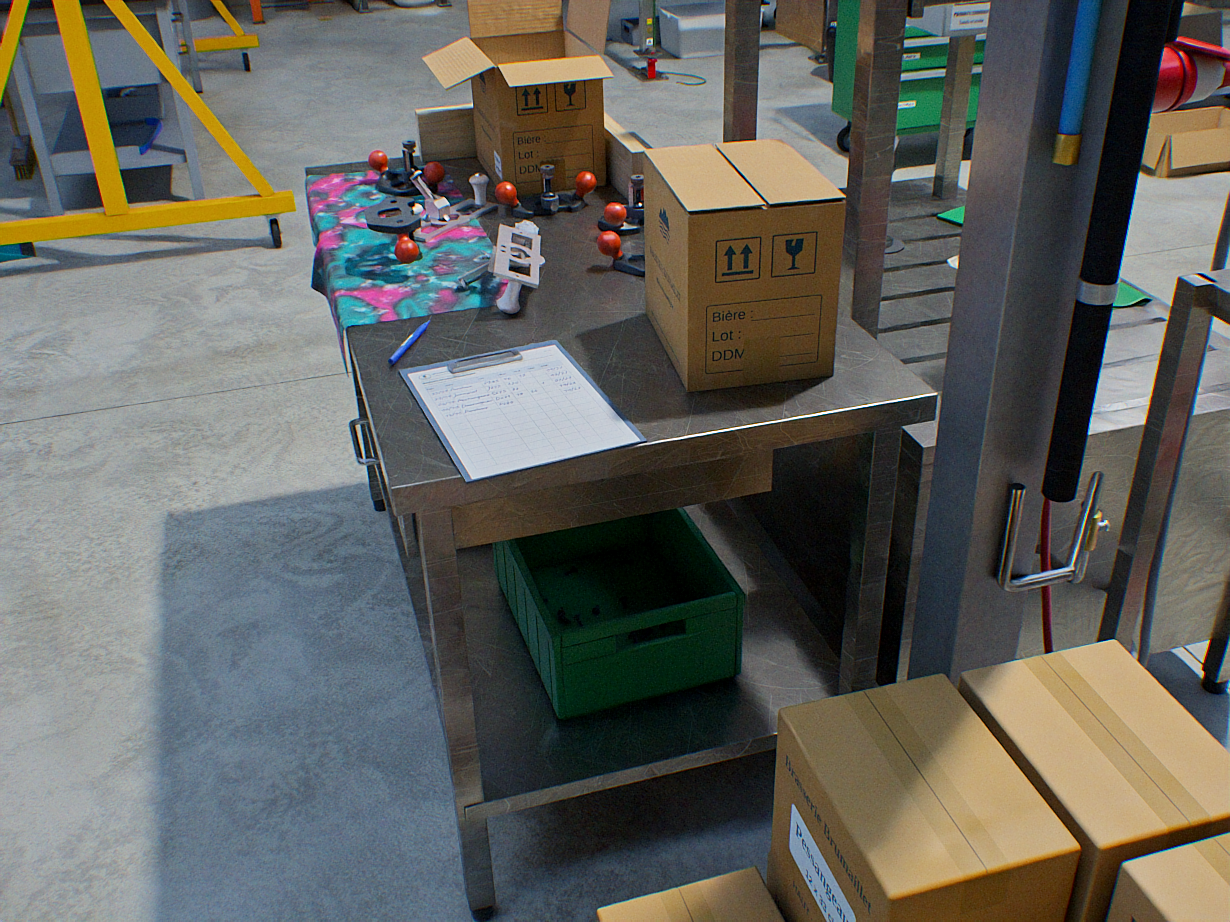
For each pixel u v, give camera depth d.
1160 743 1.244
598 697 1.839
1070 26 1.190
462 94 6.179
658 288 1.681
